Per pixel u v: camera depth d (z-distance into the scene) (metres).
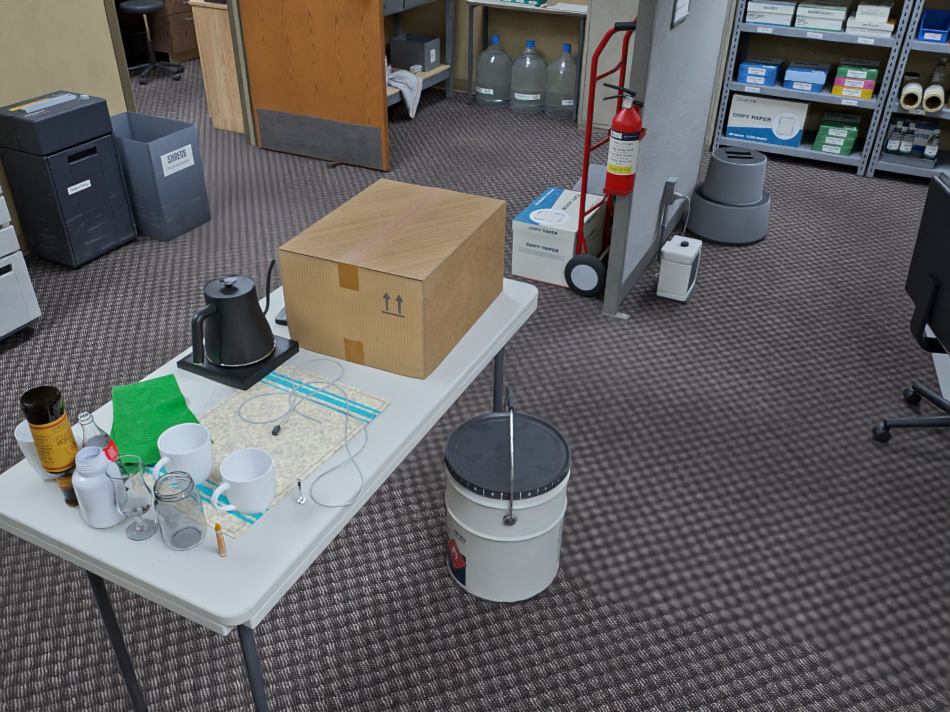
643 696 1.976
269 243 4.053
